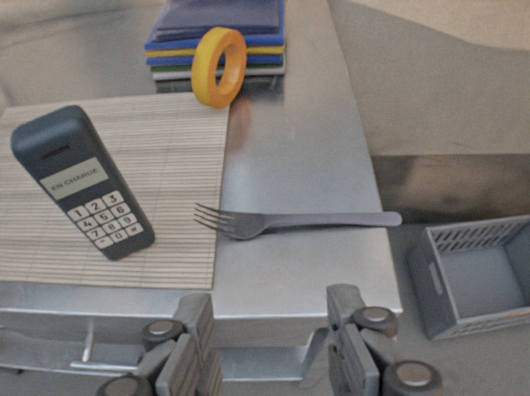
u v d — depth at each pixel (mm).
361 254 312
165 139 400
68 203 233
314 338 525
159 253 319
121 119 425
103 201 248
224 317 288
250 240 327
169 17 450
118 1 601
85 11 613
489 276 1138
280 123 410
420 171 1023
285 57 484
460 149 938
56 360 847
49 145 194
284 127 406
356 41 676
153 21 569
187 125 410
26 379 1035
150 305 297
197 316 129
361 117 848
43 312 296
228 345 431
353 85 768
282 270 309
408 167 1008
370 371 88
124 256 313
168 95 444
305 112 418
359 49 691
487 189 1099
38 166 200
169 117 420
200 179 364
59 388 1019
